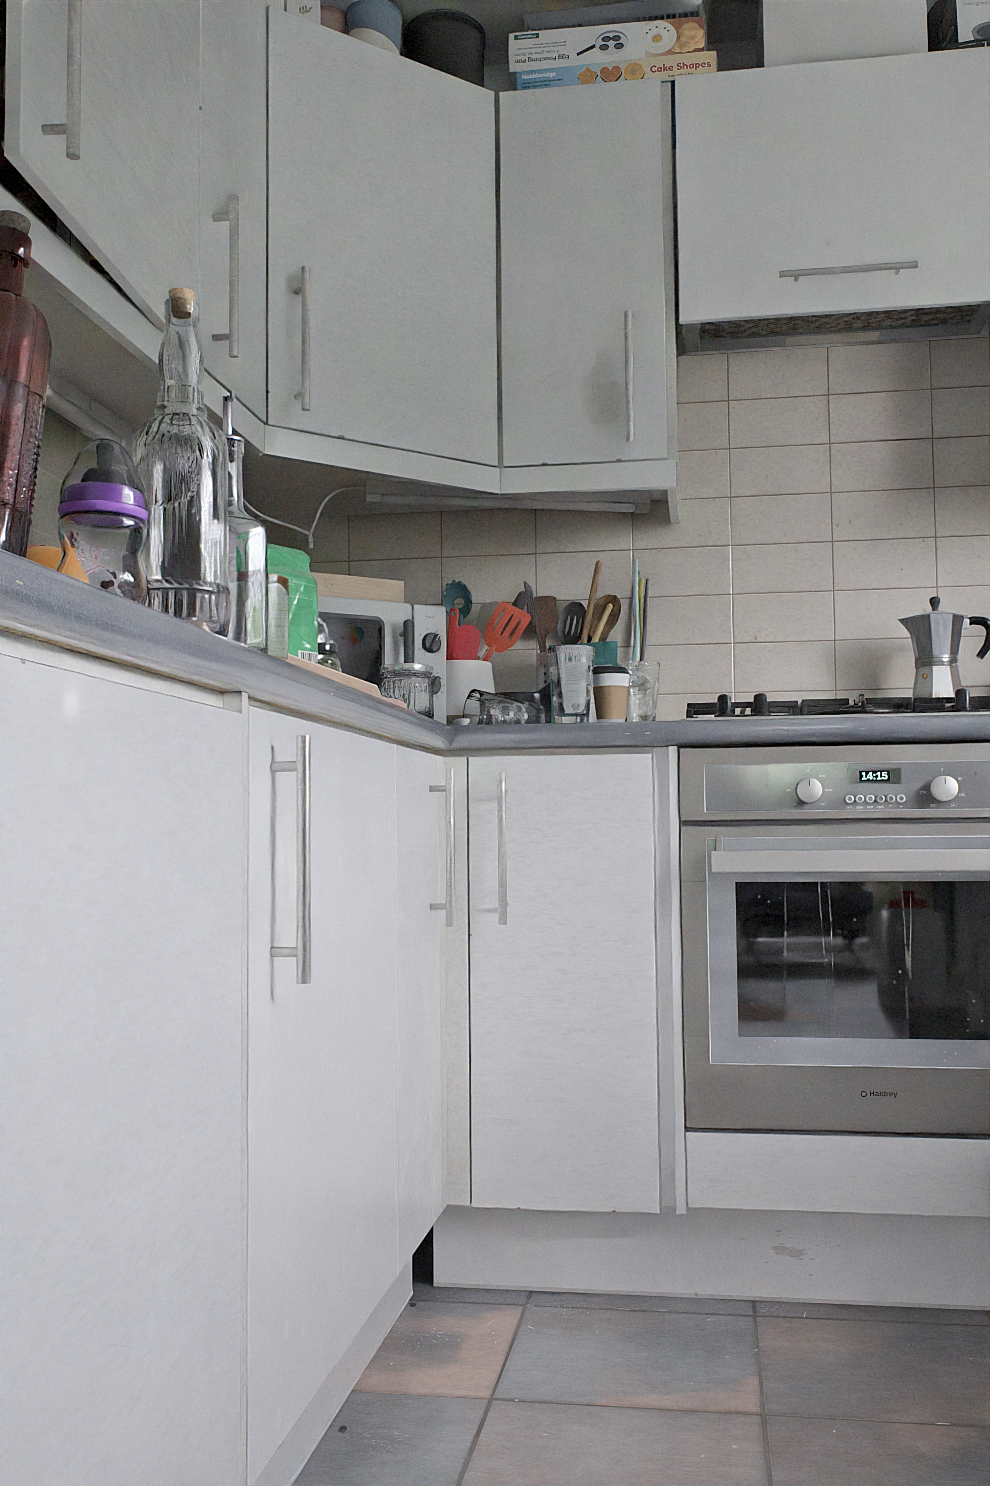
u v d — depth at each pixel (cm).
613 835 215.4
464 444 246.6
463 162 250.1
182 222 186.6
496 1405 175.0
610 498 266.8
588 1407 174.1
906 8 250.4
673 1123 212.8
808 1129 207.8
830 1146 207.4
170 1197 106.1
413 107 244.1
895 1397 176.2
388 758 181.6
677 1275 214.7
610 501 266.9
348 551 288.2
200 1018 113.1
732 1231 213.8
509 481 251.0
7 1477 81.1
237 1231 120.8
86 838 92.9
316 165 231.5
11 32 134.9
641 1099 212.3
